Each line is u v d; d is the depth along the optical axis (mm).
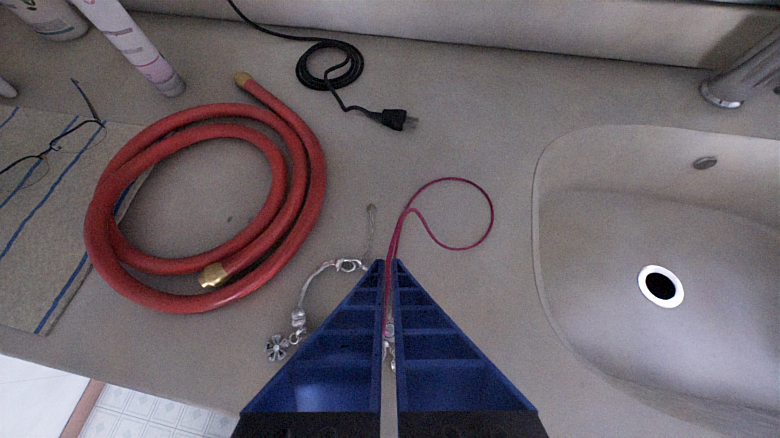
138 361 256
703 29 337
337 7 400
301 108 375
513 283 274
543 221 435
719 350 365
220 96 388
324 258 290
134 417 901
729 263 409
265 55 420
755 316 380
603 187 434
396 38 426
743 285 397
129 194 323
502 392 75
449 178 321
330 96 382
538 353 248
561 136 343
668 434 222
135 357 258
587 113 356
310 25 433
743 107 352
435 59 405
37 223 311
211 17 455
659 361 358
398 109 350
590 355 358
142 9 467
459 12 374
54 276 288
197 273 288
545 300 269
